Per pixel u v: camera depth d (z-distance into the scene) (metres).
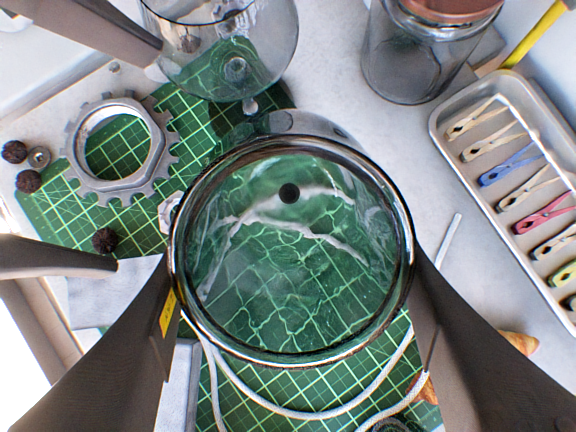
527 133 0.462
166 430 0.398
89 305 0.417
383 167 0.475
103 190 0.462
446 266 0.457
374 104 0.485
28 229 0.476
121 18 0.160
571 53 0.422
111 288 0.419
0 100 0.511
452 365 0.115
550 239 0.446
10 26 0.507
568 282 0.450
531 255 0.448
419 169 0.473
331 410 0.432
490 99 0.468
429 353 0.132
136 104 0.465
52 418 0.100
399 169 0.474
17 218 0.478
